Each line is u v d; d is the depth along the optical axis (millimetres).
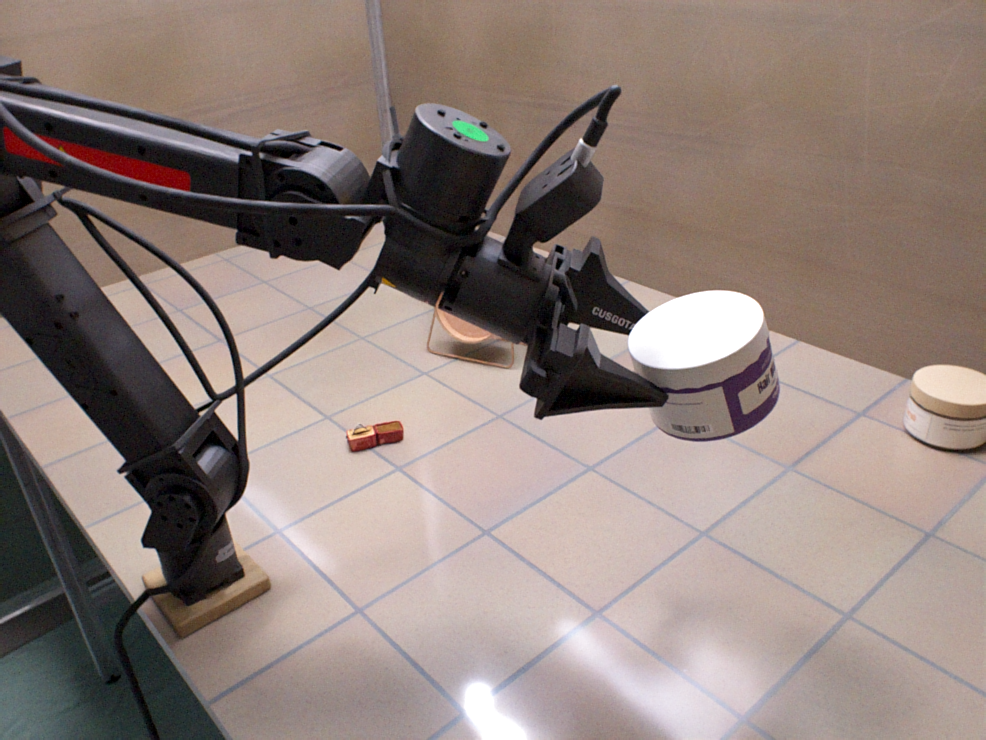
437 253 515
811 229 1006
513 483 850
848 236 973
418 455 902
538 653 660
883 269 956
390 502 834
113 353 615
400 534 791
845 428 903
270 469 894
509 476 861
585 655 655
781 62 957
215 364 1106
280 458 911
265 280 1345
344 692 637
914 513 779
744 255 1093
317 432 951
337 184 510
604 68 1155
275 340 1158
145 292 644
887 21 855
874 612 678
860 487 816
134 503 855
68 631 1707
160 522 656
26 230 578
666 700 615
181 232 1410
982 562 720
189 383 1066
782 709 604
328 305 1249
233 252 1462
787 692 616
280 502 844
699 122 1070
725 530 772
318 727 611
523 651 662
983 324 893
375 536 791
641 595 707
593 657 653
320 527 807
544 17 1203
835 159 951
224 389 1048
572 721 604
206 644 686
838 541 752
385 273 527
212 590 712
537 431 929
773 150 1006
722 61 1014
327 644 679
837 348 1039
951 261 895
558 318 549
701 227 1129
